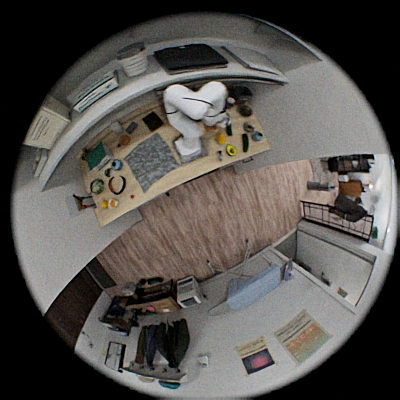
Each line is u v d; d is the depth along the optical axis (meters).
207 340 0.855
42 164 0.149
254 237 2.007
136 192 0.742
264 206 1.947
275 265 1.155
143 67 0.189
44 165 0.169
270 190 1.924
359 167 1.406
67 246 0.337
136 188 0.738
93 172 0.648
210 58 0.218
